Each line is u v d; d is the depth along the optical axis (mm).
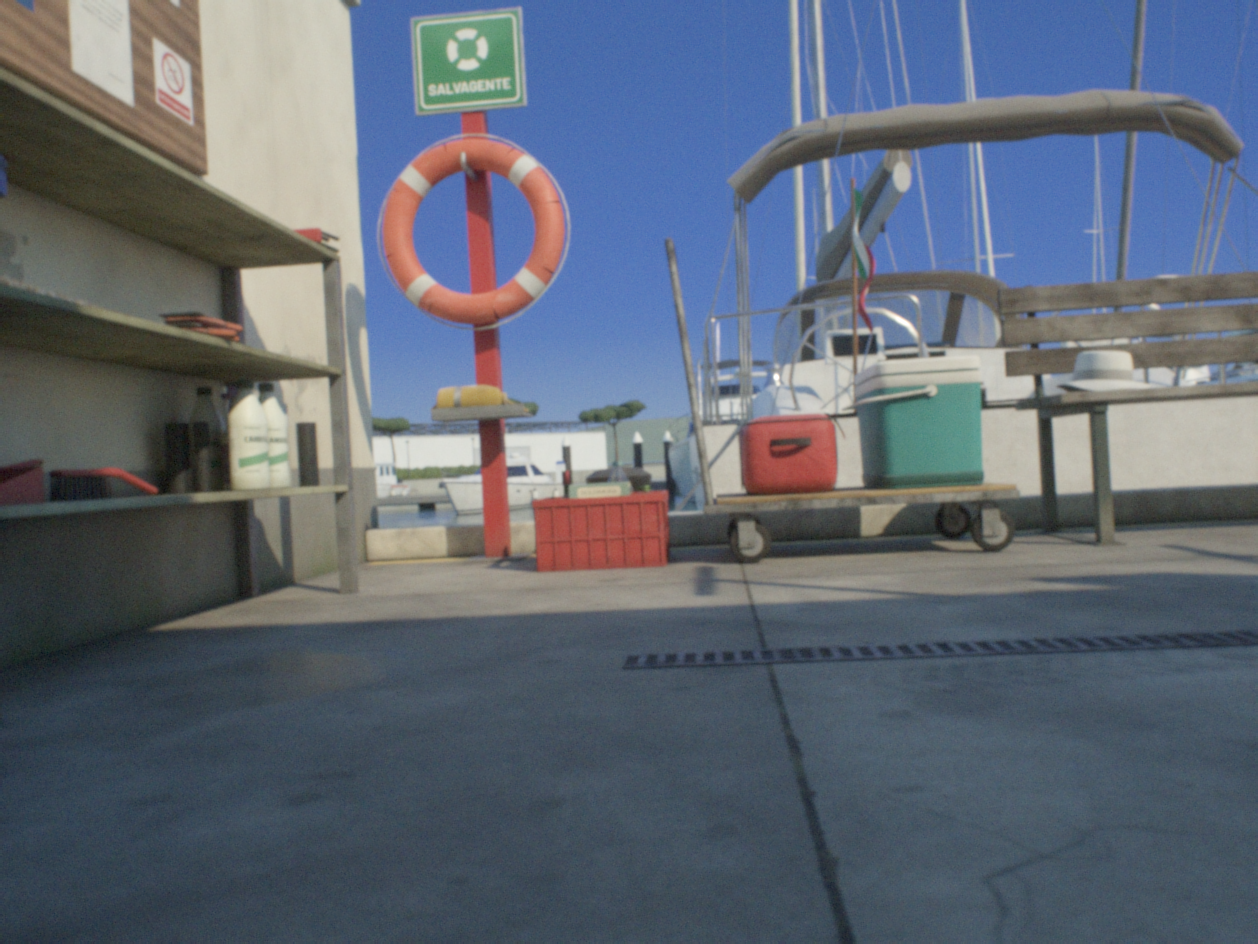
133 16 2205
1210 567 2150
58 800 949
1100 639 1433
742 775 909
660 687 1287
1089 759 899
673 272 2749
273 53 3007
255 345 2777
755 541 2743
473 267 3324
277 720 1223
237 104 2750
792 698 1189
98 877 751
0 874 769
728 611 1905
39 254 1891
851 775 892
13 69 1827
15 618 1768
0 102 1441
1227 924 583
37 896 722
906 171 7490
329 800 903
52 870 771
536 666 1472
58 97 1965
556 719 1152
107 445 2070
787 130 5411
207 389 2330
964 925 600
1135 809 772
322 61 3405
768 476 2783
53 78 1916
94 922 672
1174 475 4606
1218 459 4589
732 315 4885
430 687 1366
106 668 1660
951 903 630
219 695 1391
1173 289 3172
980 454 2735
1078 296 3198
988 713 1073
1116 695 1119
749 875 689
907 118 5246
